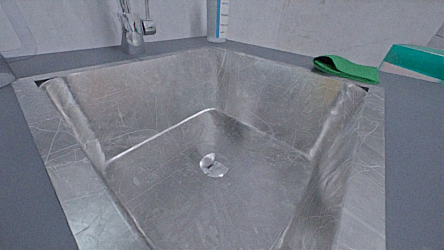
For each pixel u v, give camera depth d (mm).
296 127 353
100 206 87
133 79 297
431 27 646
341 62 327
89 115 264
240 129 422
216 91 462
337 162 167
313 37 905
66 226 81
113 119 295
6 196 91
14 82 198
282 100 351
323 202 135
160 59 322
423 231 88
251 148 368
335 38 847
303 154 360
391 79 300
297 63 352
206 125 427
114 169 302
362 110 194
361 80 281
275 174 314
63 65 260
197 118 451
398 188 110
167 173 302
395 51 418
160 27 455
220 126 427
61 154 114
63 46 325
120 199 256
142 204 254
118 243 75
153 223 233
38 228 79
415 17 660
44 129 134
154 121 364
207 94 464
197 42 474
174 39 491
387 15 705
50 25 301
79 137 248
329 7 813
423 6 638
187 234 224
